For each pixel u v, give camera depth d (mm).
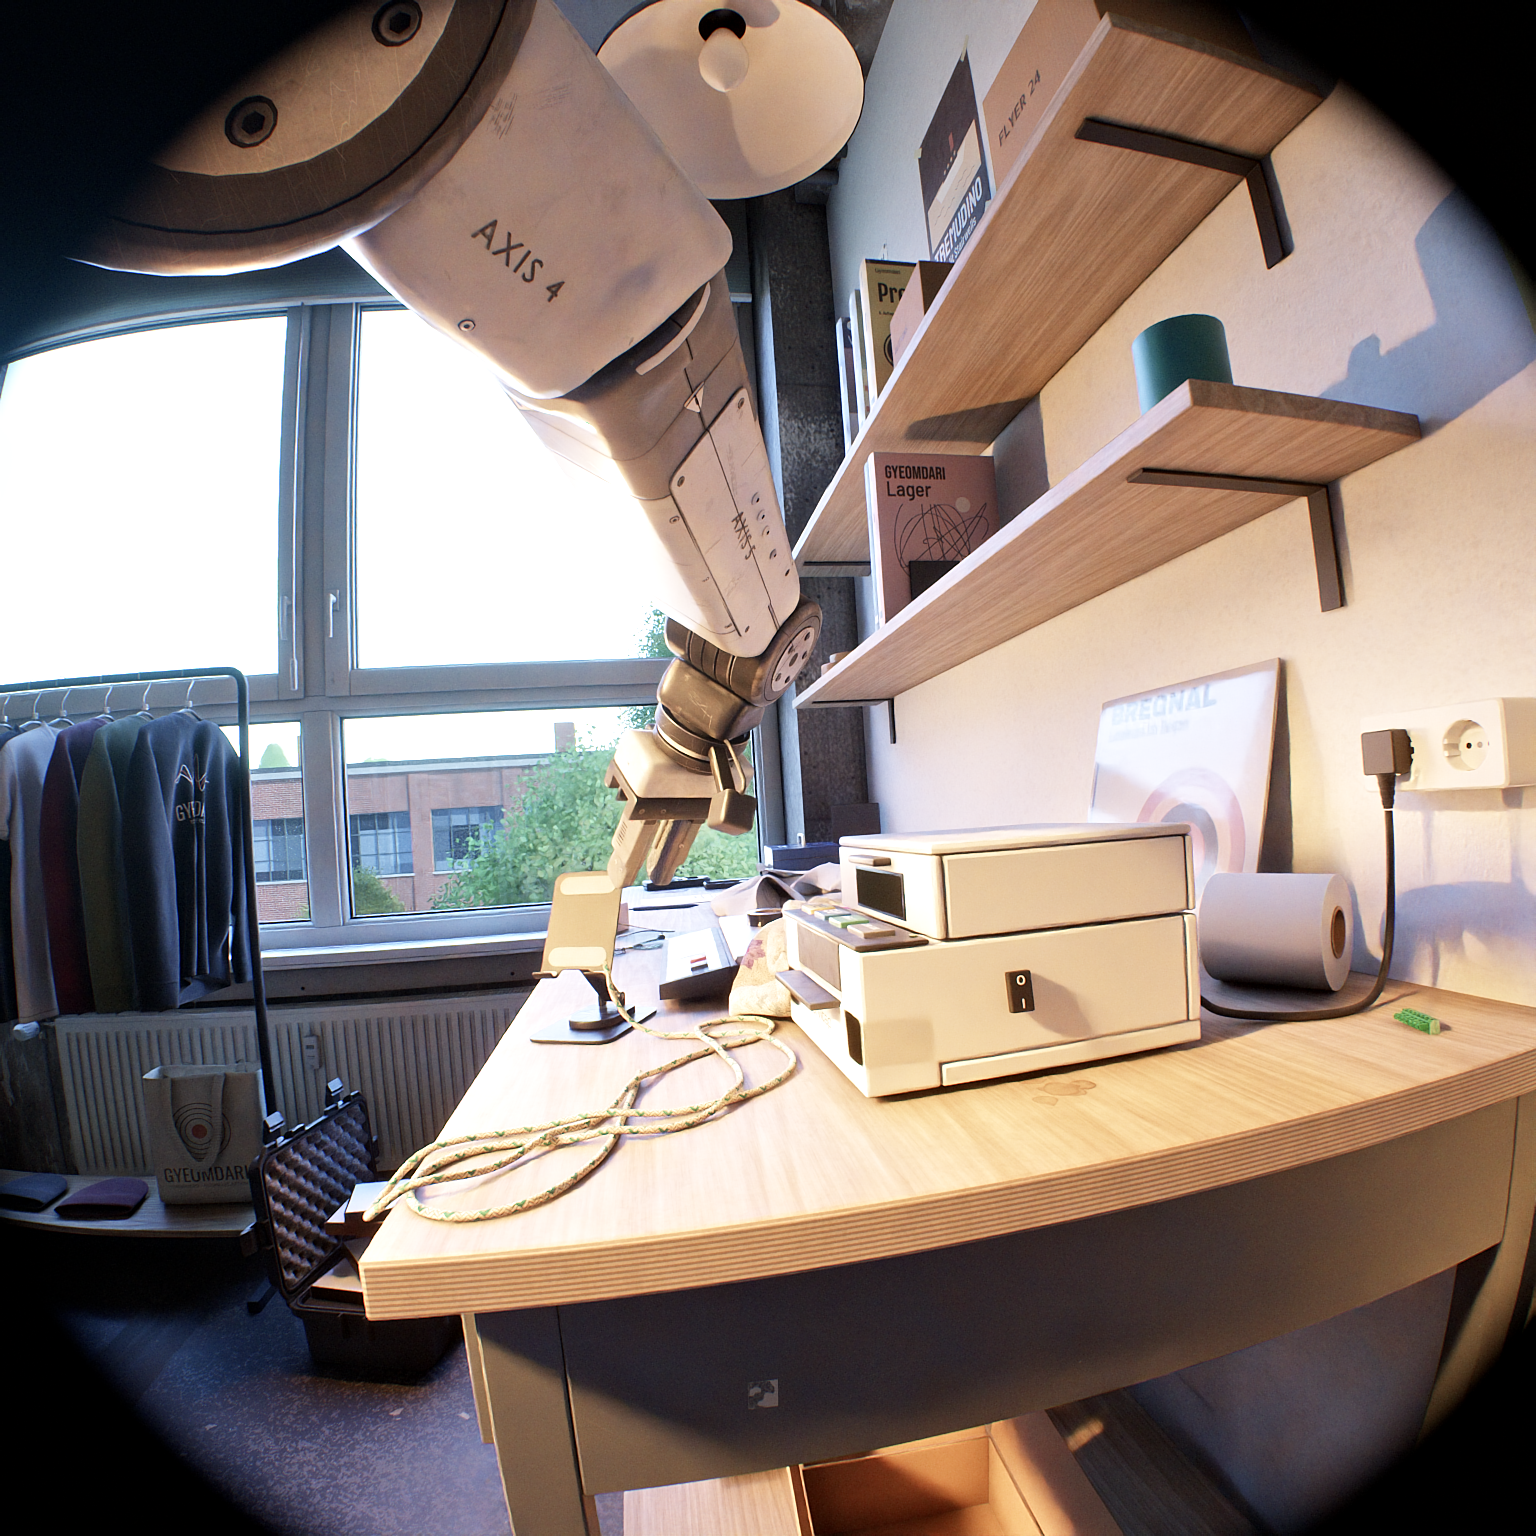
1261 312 741
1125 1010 515
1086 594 1075
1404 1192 448
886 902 565
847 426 1451
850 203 2090
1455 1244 457
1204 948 678
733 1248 343
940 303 962
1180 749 899
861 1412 381
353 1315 1421
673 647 523
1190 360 613
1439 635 593
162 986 1613
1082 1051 507
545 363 210
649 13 879
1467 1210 459
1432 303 549
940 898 487
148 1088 1748
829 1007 514
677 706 533
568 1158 421
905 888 531
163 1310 1553
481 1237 336
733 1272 342
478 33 119
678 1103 498
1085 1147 393
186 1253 1828
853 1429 380
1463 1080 422
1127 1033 517
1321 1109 404
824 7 1820
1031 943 501
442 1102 2209
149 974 1591
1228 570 837
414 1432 1252
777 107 1068
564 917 698
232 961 1953
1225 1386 863
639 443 262
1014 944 498
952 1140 417
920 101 1534
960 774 1623
